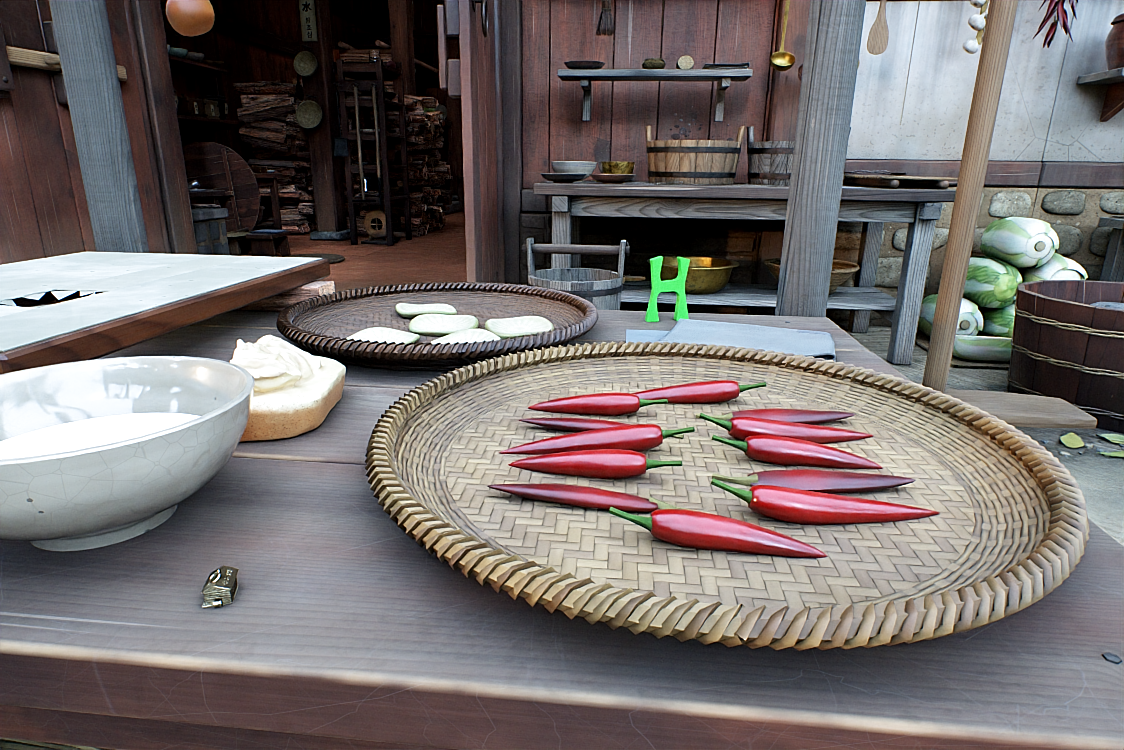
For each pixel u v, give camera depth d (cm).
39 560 32.4
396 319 79.7
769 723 23.9
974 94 91.3
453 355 59.1
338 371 52.1
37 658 26.7
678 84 259.7
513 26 254.0
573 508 36.3
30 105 227.6
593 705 24.5
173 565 32.1
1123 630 28.4
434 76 883.6
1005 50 88.0
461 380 51.0
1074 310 164.9
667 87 260.4
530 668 25.8
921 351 235.9
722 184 228.9
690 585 29.7
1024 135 248.3
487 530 34.0
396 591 30.4
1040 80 242.5
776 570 30.9
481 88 213.9
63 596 29.7
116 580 30.9
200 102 480.7
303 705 25.9
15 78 222.1
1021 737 23.1
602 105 265.0
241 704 26.2
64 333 50.3
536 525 34.5
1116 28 222.7
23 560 32.3
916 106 249.2
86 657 26.4
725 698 24.5
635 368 59.5
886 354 231.5
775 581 30.1
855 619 23.8
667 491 38.3
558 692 24.7
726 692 24.8
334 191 537.9
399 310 80.4
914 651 27.0
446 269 405.1
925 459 43.0
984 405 100.4
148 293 65.4
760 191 204.1
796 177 87.1
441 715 25.4
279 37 620.0
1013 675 25.8
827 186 85.7
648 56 258.1
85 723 33.1
